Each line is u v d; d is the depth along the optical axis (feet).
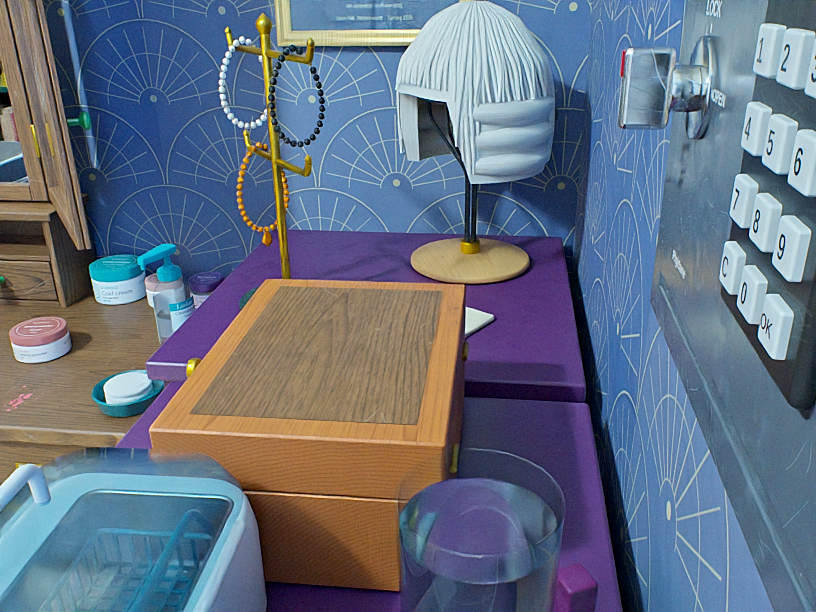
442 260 3.469
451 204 4.019
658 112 1.281
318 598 1.665
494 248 3.594
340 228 4.157
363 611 1.629
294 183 4.086
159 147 4.104
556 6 3.560
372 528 1.588
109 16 3.853
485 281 3.318
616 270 2.404
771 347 0.790
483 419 2.325
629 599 1.943
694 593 1.314
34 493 1.312
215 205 4.199
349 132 3.933
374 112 3.874
